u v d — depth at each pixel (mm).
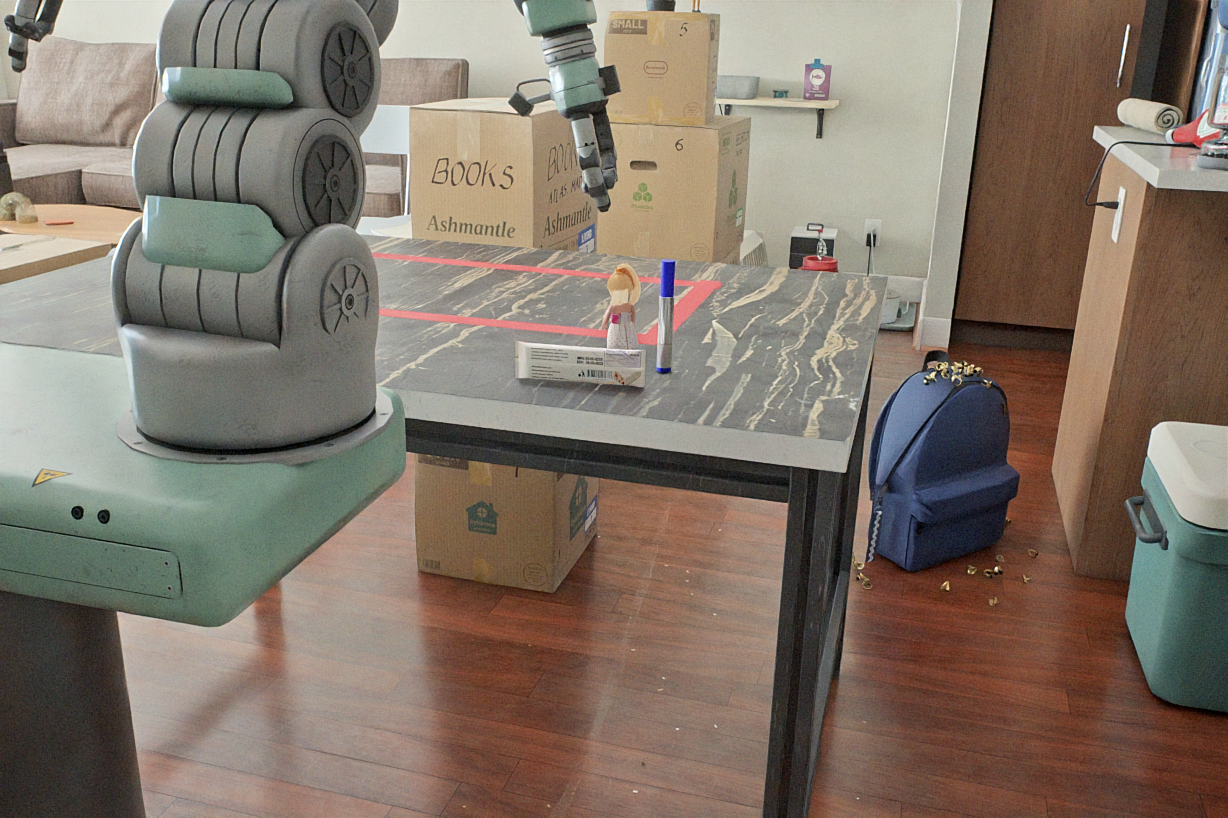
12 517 660
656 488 2849
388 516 2651
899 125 4587
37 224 3880
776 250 4893
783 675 1217
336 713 1901
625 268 1304
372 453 805
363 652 2084
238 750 1800
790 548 1166
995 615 2273
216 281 701
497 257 1906
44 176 4631
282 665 2036
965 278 4106
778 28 4599
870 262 4796
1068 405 2856
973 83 3817
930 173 4612
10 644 777
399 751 1807
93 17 5477
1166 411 2290
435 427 1239
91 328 1425
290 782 1728
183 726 1856
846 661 2095
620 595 2314
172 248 705
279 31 688
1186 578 1884
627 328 1323
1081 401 2649
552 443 1205
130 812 902
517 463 1225
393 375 1270
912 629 2212
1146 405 2297
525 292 1669
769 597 2322
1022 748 1855
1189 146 2301
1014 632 2211
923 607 2297
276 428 707
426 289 1672
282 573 704
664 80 3303
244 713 1895
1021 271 4043
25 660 787
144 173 710
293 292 684
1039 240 3993
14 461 692
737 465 1153
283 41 686
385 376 1266
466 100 2213
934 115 4537
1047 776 1786
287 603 2250
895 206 4693
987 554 2536
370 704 1928
